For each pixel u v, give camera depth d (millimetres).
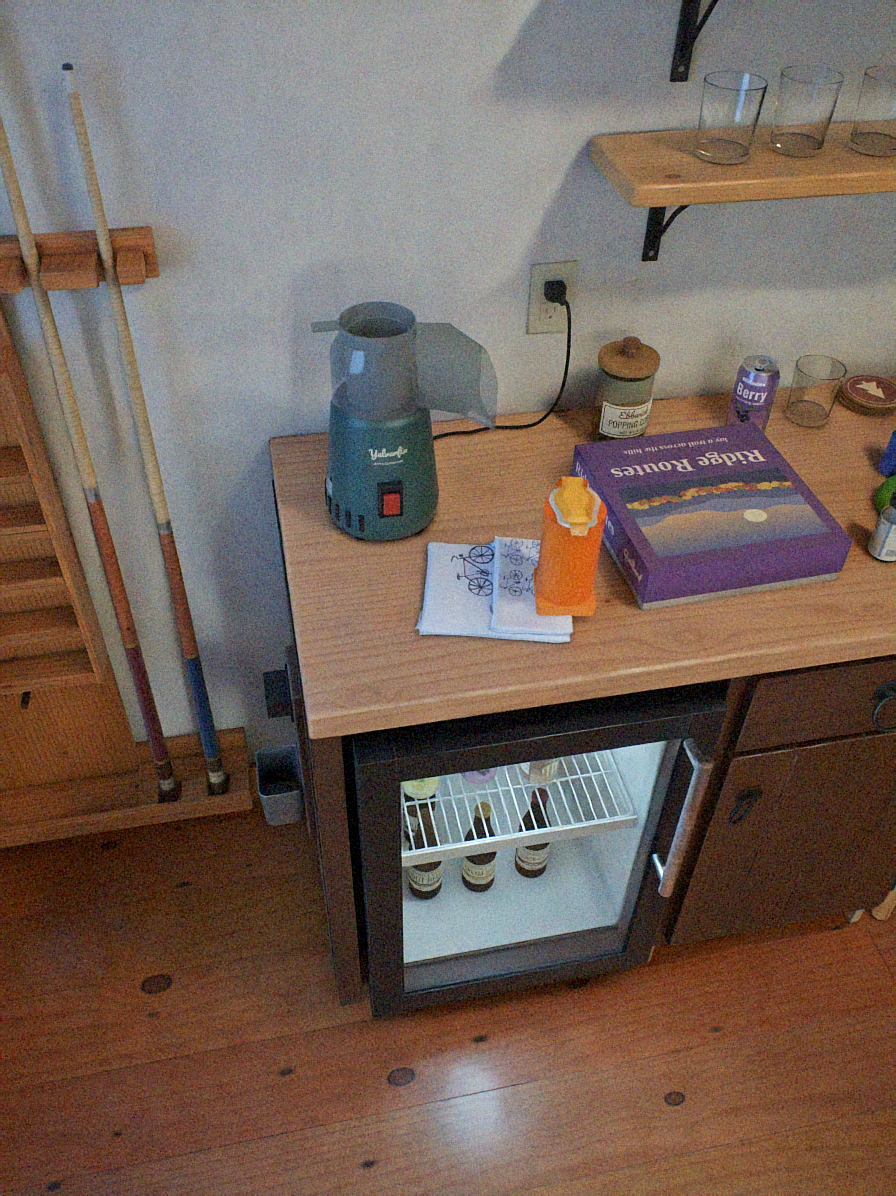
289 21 1226
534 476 1550
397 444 1327
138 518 1670
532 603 1323
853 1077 1804
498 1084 1783
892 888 1859
